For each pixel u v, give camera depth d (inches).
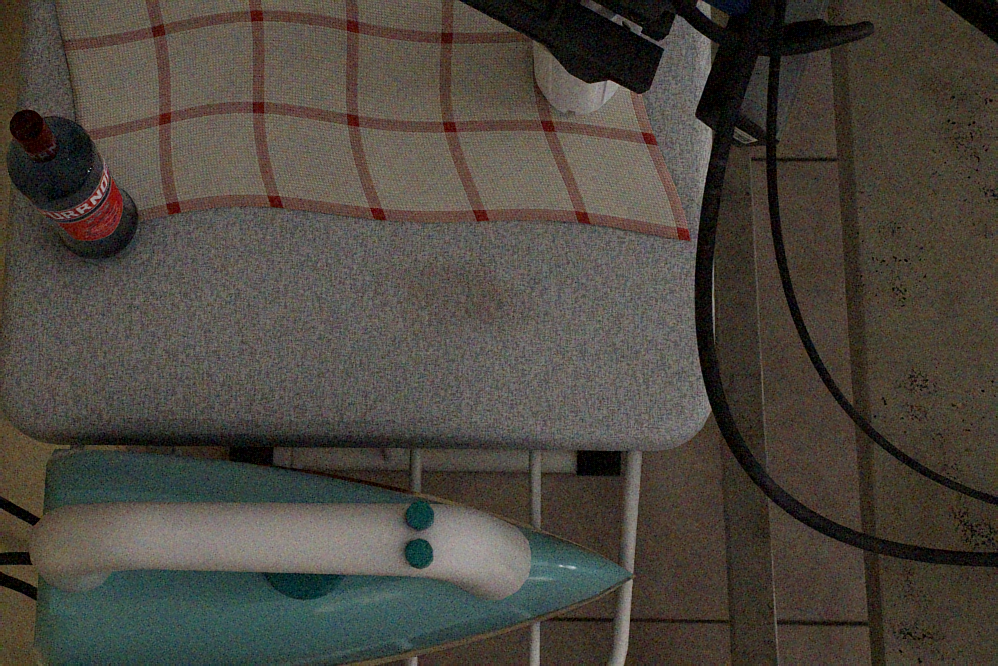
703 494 72.24
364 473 72.53
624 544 38.61
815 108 75.79
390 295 39.10
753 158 75.38
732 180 69.40
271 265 39.27
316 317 39.00
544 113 39.97
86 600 35.47
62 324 39.01
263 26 40.47
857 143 42.20
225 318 39.01
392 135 39.88
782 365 73.37
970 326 41.21
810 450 72.59
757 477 30.87
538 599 36.82
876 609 40.87
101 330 38.98
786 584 71.42
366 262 39.27
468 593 35.91
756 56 32.42
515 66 40.22
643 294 39.06
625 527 38.69
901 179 42.00
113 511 33.29
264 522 33.12
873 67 42.61
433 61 40.26
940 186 41.95
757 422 67.31
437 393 38.61
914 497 40.36
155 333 38.95
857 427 42.50
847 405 30.90
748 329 68.10
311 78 40.19
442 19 40.48
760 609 65.79
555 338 38.86
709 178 27.31
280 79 40.19
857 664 70.73
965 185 41.95
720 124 26.85
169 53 40.35
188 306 39.08
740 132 32.83
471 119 39.95
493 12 32.45
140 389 38.68
